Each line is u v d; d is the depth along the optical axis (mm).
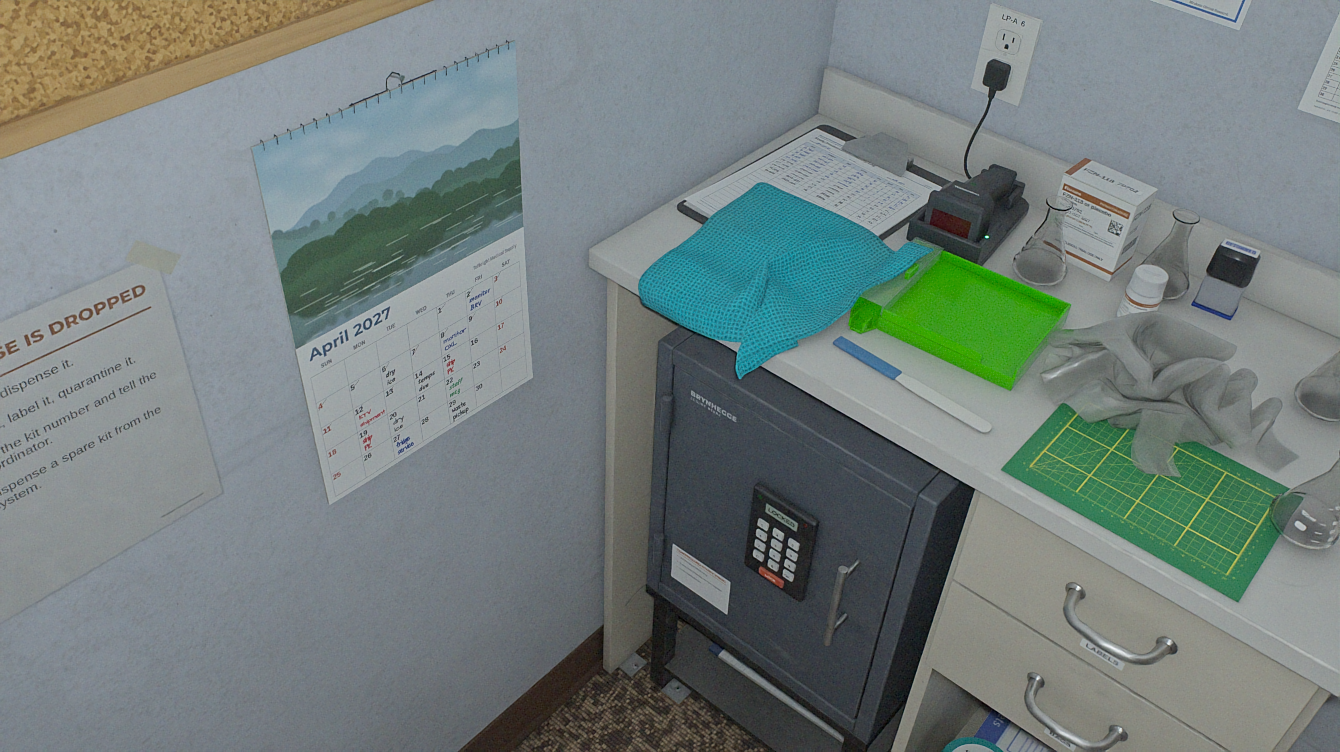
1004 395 1227
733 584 1656
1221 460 1165
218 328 1030
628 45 1286
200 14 867
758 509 1506
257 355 1080
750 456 1482
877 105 1597
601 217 1400
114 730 1167
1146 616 1108
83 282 906
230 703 1289
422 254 1183
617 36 1265
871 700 1566
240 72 927
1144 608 1104
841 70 1624
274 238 1026
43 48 790
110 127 864
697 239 1412
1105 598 1131
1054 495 1117
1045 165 1471
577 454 1621
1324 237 1311
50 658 1059
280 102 969
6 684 1034
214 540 1150
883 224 1451
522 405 1458
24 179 832
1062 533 1111
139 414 1006
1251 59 1270
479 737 1788
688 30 1359
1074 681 1217
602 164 1352
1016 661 1262
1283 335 1331
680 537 1689
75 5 793
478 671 1695
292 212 1028
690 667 1941
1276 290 1351
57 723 1103
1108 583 1119
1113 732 1204
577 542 1744
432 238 1183
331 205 1059
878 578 1430
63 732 1115
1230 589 1040
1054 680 1236
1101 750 1192
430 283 1213
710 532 1630
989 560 1212
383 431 1266
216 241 985
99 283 916
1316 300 1326
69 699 1101
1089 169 1374
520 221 1278
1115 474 1143
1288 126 1279
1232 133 1323
